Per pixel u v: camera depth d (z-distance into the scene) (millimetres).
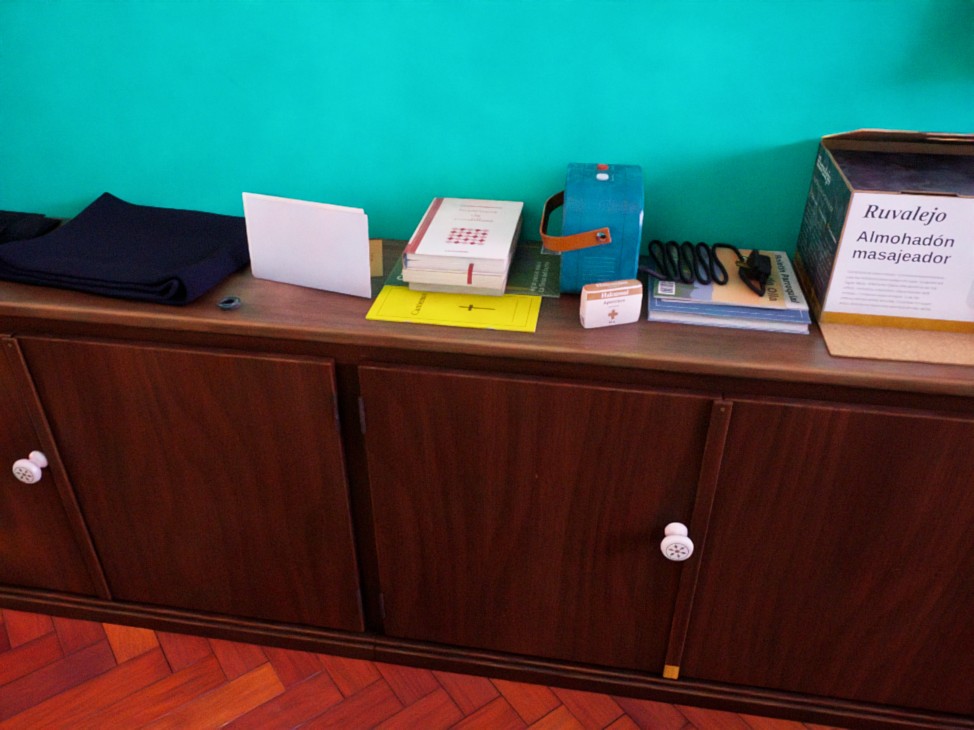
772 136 1232
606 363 1090
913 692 1313
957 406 1044
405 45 1251
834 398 1068
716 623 1304
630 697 1422
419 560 1341
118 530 1429
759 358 1066
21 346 1234
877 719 1346
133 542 1440
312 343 1162
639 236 1138
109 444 1316
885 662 1287
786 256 1280
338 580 1402
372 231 1433
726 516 1181
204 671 1477
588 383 1107
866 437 1070
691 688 1391
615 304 1124
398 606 1412
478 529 1280
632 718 1392
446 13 1216
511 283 1246
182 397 1235
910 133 1013
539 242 1377
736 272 1223
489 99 1274
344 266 1203
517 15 1201
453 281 1196
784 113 1212
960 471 1074
